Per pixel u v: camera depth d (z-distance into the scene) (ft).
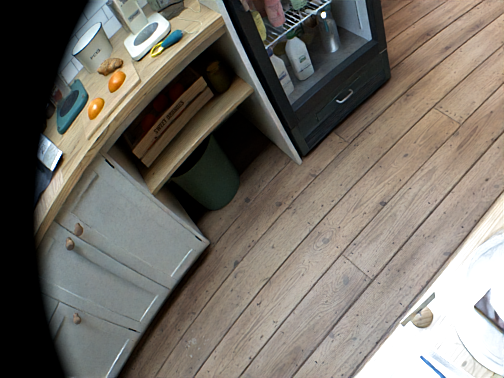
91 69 2.592
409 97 6.207
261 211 5.253
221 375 4.221
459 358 1.836
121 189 2.882
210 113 3.898
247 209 5.253
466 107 6.166
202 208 5.209
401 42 6.769
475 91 6.318
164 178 3.520
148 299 3.932
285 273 4.904
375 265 5.036
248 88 4.061
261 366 4.350
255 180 5.456
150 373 4.035
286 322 4.631
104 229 2.843
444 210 5.411
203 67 4.238
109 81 2.378
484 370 1.817
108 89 2.420
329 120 5.608
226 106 3.943
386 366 1.797
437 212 5.394
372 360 1.805
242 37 3.427
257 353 4.431
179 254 4.217
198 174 4.348
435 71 6.477
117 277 3.258
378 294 4.881
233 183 5.197
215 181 4.733
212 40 3.114
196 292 4.660
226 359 4.325
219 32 3.131
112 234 2.985
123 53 2.763
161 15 2.882
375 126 5.940
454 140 5.890
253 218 5.199
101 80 2.601
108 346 3.367
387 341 1.850
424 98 6.208
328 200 5.382
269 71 3.964
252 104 4.776
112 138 2.555
